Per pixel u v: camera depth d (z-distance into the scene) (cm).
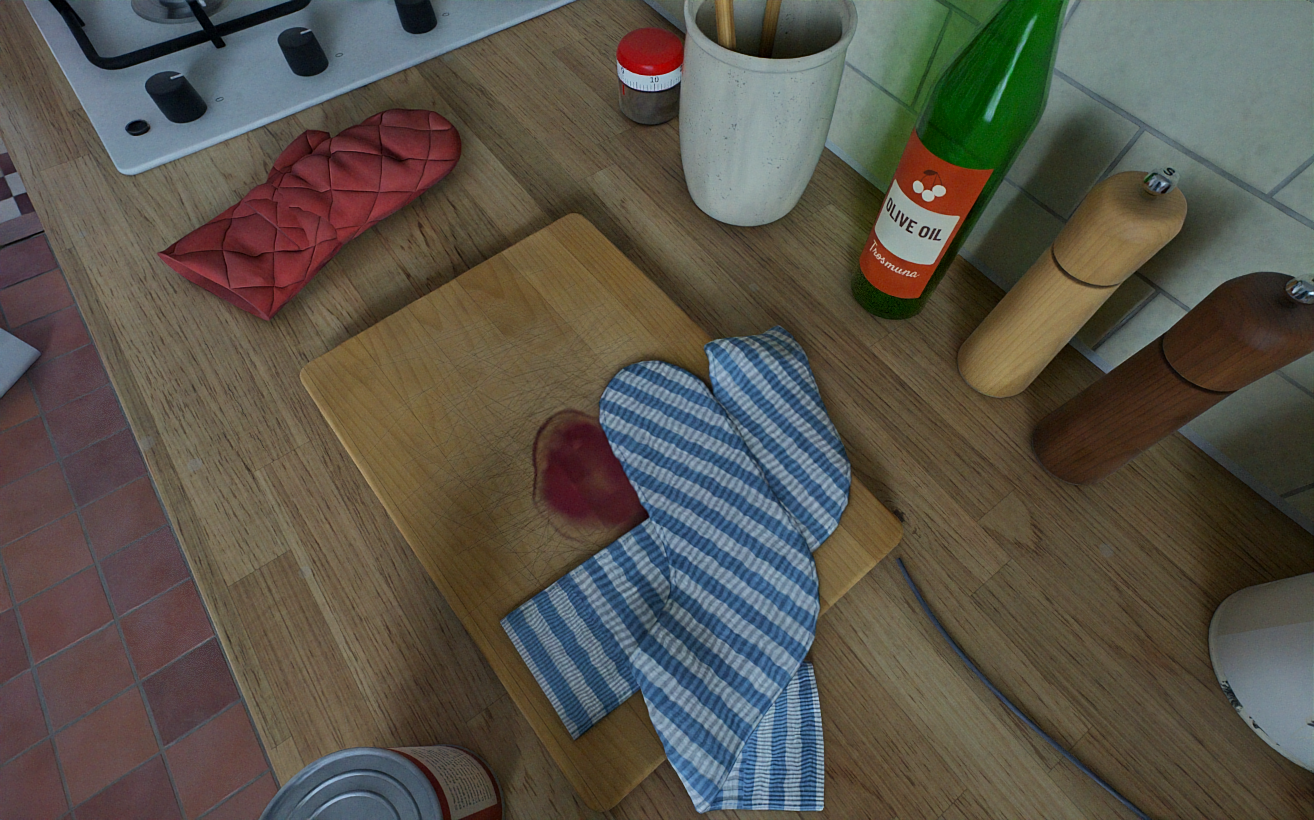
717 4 37.0
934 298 49.6
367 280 49.8
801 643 35.3
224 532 40.4
